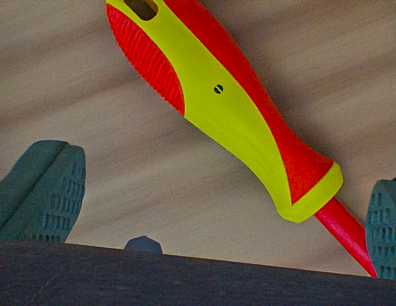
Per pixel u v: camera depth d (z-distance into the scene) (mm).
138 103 243
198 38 215
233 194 242
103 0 243
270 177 222
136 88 243
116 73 243
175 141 243
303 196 217
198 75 215
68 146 144
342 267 241
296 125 242
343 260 241
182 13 216
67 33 243
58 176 128
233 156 242
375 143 241
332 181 218
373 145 241
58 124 243
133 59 223
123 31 220
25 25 244
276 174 220
